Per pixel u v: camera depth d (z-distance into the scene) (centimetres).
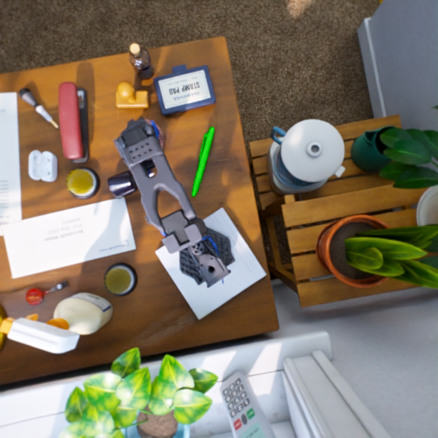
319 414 43.5
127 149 55.2
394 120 128.6
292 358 63.0
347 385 48.6
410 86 127.9
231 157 79.5
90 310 69.0
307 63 157.0
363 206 86.2
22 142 79.4
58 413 62.7
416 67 122.7
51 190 79.0
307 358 61.8
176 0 158.0
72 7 157.6
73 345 58.9
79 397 51.1
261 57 157.0
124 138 56.0
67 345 57.4
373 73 149.5
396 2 127.9
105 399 49.3
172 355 82.0
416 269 58.0
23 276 78.3
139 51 70.8
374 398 48.9
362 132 128.4
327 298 85.3
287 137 101.1
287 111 156.7
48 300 78.1
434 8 109.9
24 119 79.6
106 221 78.6
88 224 78.6
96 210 78.7
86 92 79.4
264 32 157.5
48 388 62.7
